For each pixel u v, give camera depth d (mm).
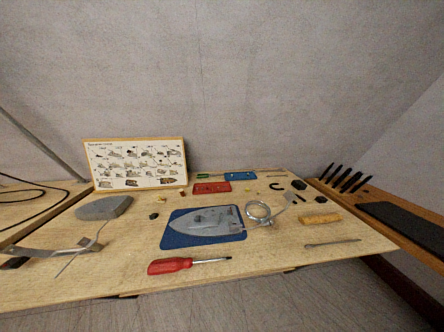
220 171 708
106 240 320
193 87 431
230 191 515
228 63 399
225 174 669
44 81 375
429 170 551
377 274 753
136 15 313
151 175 528
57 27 311
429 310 573
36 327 569
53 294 224
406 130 606
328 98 514
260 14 337
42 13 294
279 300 650
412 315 601
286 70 430
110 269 260
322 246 305
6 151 502
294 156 720
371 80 487
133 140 497
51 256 282
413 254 394
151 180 532
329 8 344
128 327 568
